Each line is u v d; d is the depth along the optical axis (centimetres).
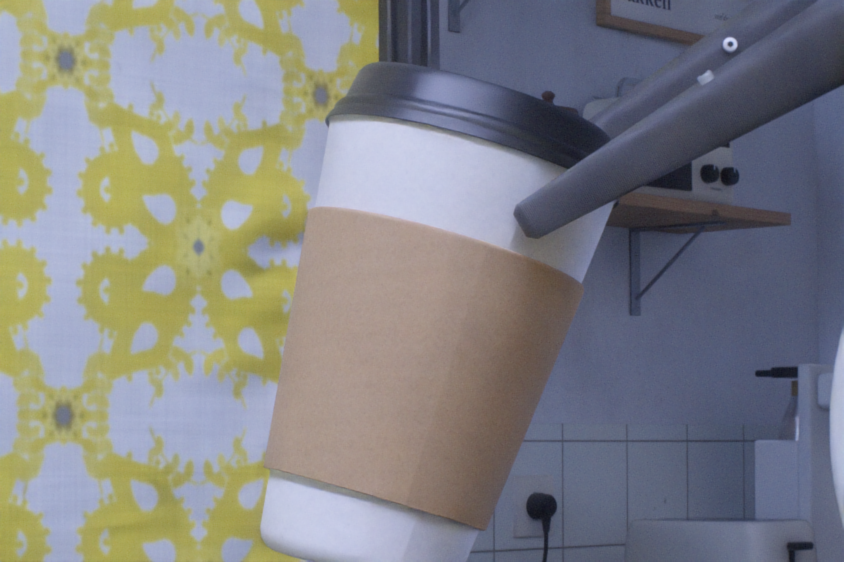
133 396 96.1
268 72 102.1
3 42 92.5
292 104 103.0
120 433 95.5
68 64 94.7
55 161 94.0
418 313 50.1
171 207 98.0
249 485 100.1
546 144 50.5
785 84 48.3
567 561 341.2
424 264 50.1
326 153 52.8
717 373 371.0
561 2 348.1
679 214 336.3
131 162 96.7
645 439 355.7
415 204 50.4
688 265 366.9
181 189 98.4
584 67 351.1
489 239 50.3
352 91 52.6
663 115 49.0
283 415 51.6
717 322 371.7
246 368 100.4
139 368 96.4
